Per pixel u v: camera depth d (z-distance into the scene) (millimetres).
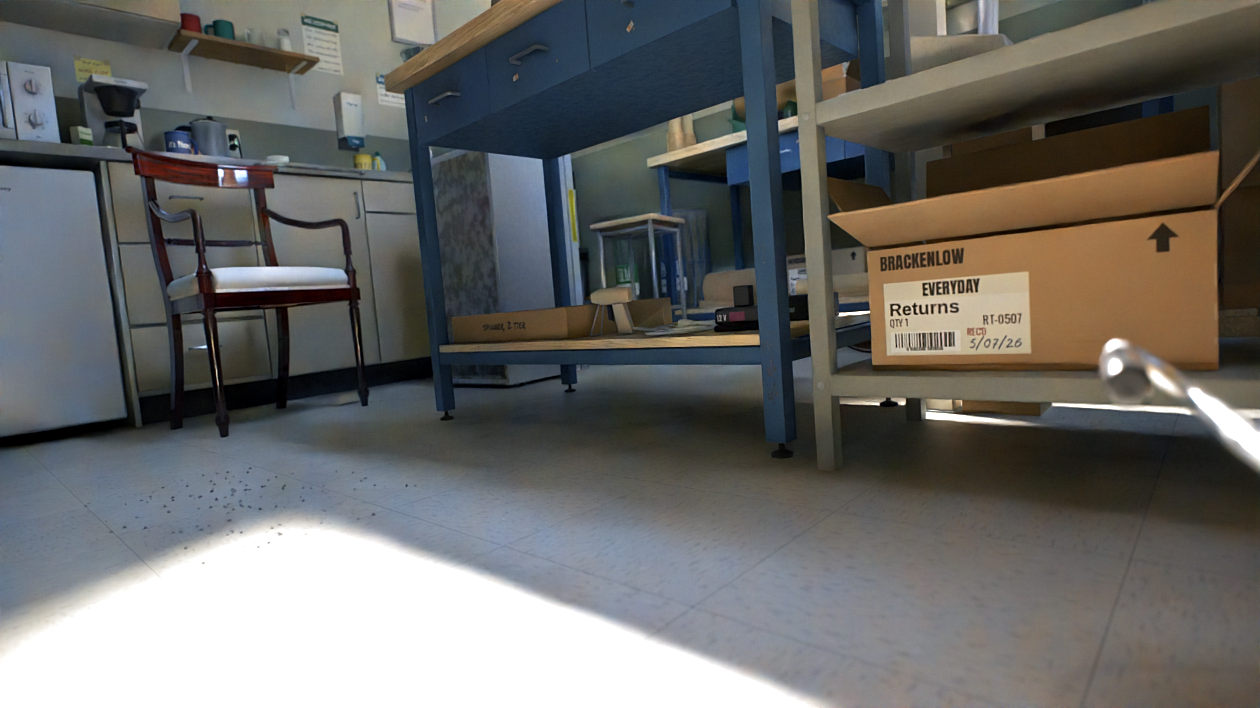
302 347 2758
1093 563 634
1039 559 654
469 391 2527
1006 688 460
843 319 1373
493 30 1490
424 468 1306
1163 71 871
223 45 2917
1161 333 782
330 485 1238
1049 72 824
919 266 955
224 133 2846
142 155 2126
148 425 2396
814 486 956
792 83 3264
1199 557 625
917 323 965
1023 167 1121
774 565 700
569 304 2222
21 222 2125
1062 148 1084
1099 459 953
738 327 1259
